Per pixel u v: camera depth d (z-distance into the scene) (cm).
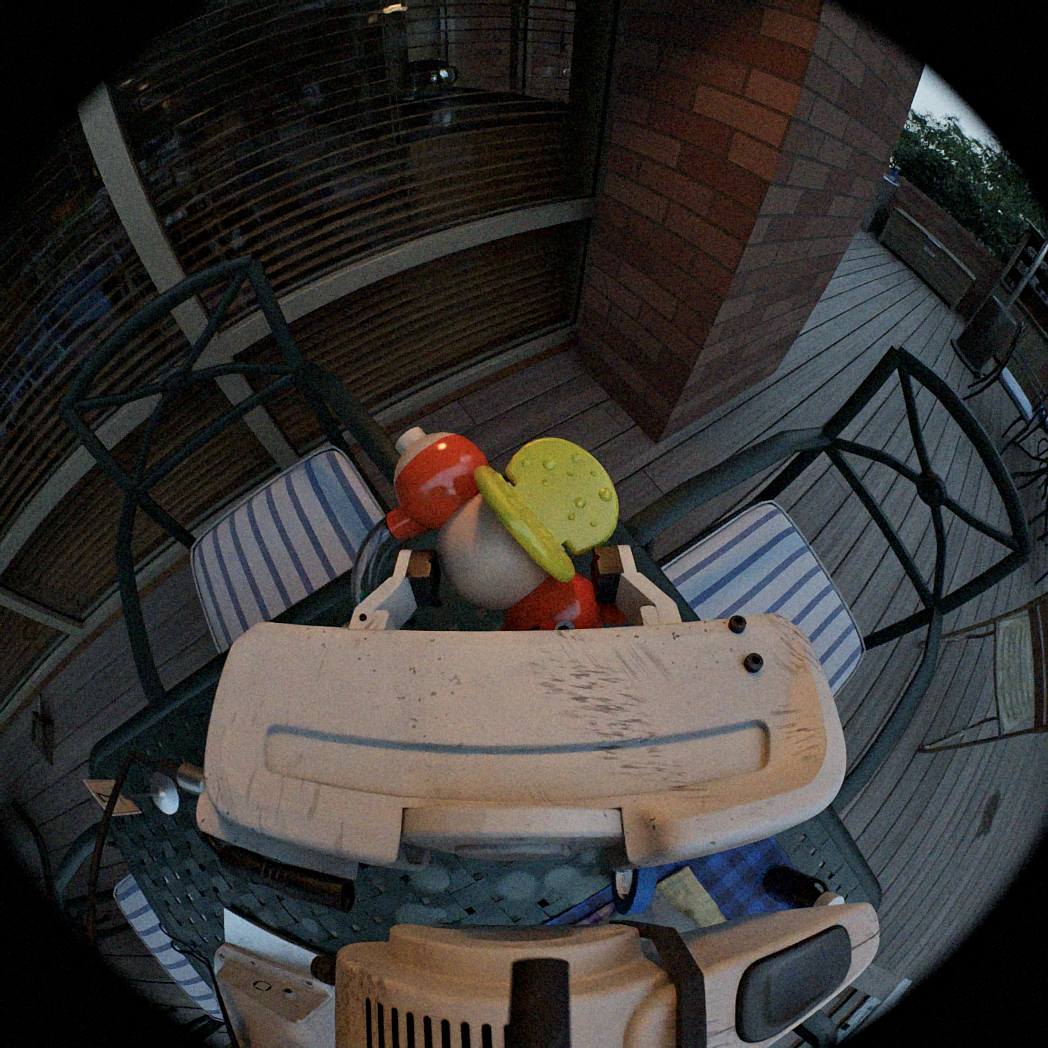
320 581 70.4
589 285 123.1
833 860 30.1
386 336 129.1
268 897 28.0
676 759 9.5
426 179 87.8
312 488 78.1
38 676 84.7
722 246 74.4
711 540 76.9
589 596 16.5
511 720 10.4
